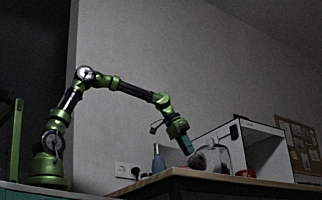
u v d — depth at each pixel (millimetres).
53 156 1120
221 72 2765
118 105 2033
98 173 1784
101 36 2161
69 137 1821
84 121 1856
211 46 2824
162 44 2473
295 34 3539
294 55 3737
